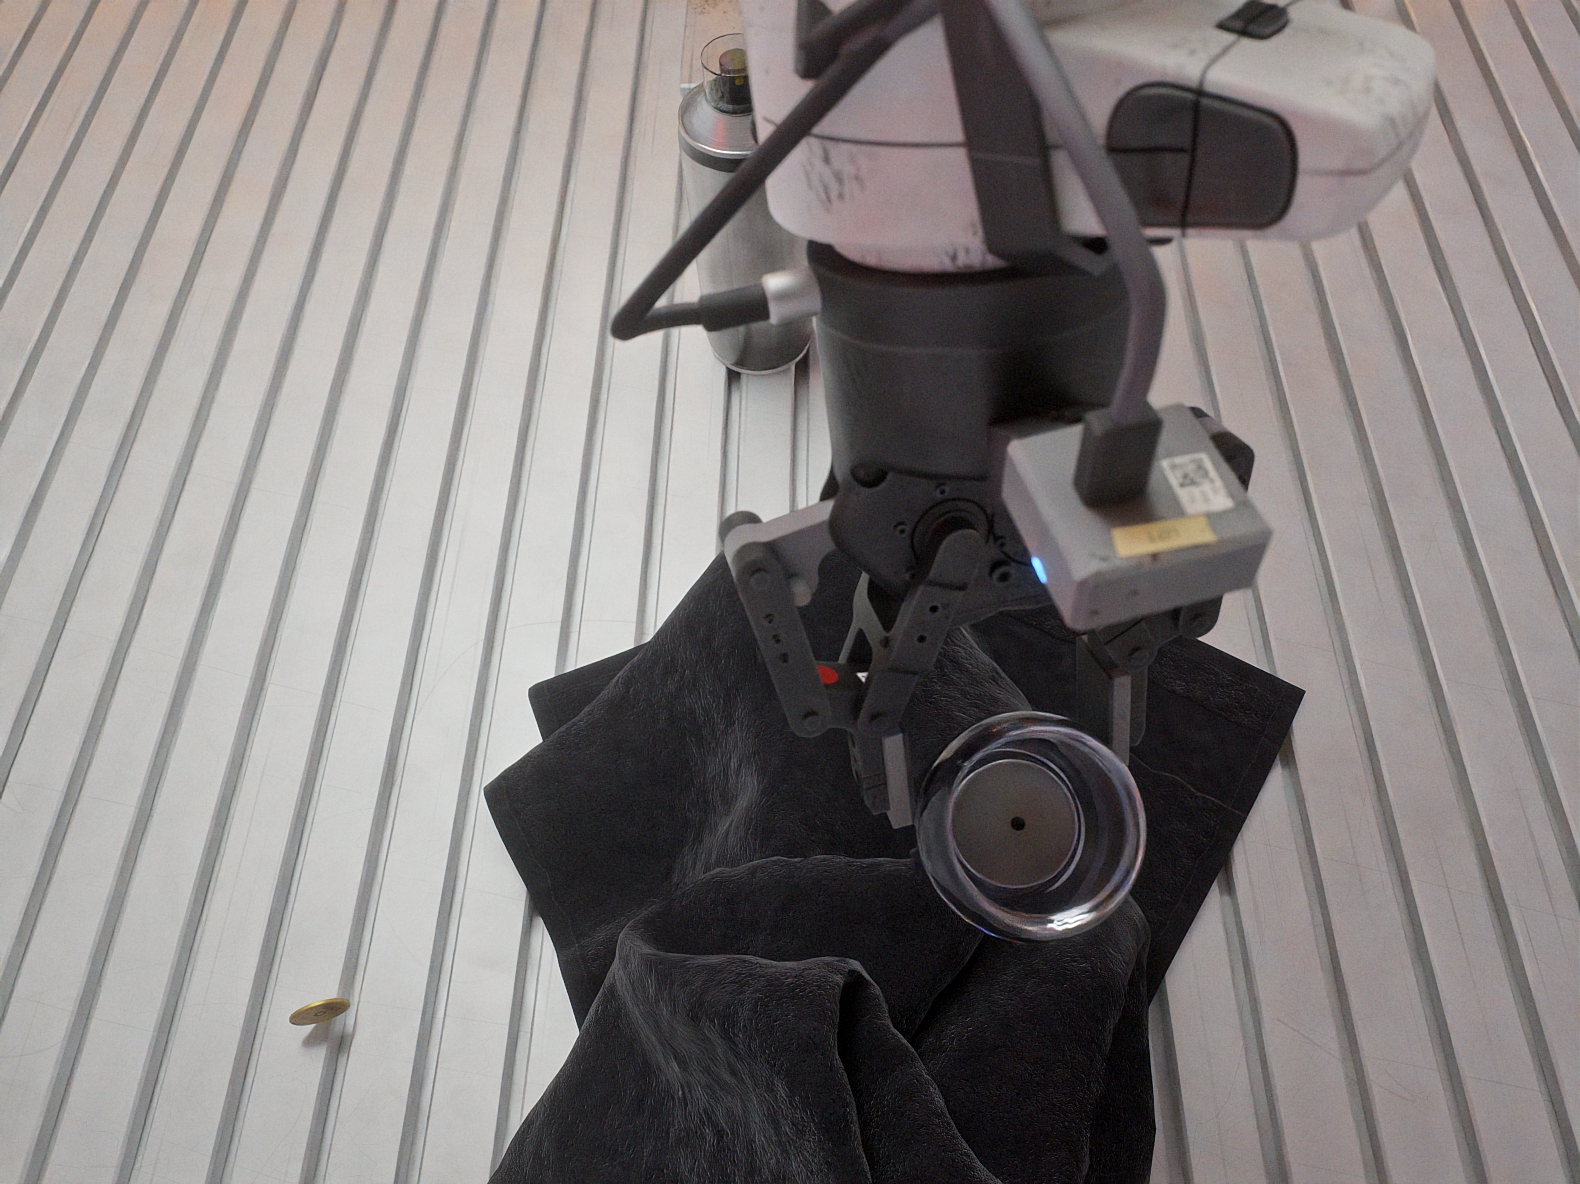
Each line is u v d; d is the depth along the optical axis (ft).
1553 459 2.150
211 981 1.754
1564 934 1.722
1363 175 0.622
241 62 2.881
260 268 2.515
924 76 0.681
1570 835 1.807
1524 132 2.597
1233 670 1.941
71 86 2.855
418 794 1.894
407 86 2.811
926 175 0.713
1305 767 1.866
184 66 2.880
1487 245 2.427
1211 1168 1.582
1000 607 1.017
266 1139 1.641
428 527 2.158
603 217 2.559
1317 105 0.616
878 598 1.061
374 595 2.088
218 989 1.748
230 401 2.329
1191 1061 1.651
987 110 0.658
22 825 1.890
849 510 0.934
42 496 2.259
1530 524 2.127
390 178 2.653
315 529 2.165
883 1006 1.449
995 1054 1.465
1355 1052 1.668
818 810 1.667
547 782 1.820
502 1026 1.707
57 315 2.504
